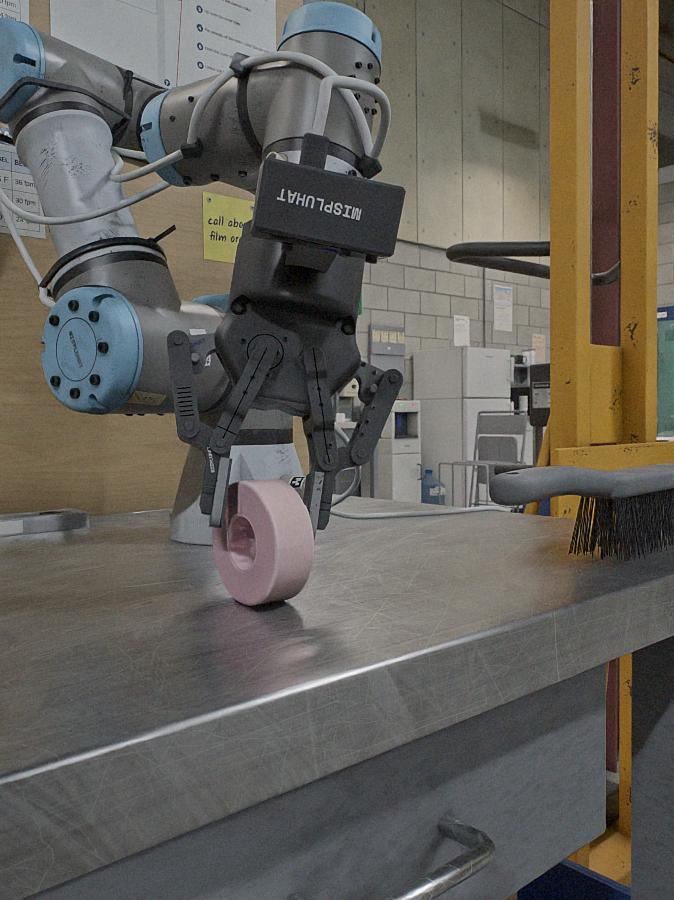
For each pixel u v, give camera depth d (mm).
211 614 422
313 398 441
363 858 374
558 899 1057
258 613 423
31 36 601
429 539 665
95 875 286
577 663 437
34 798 240
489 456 6032
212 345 446
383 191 365
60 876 246
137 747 263
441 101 7125
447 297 7294
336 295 435
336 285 435
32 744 256
